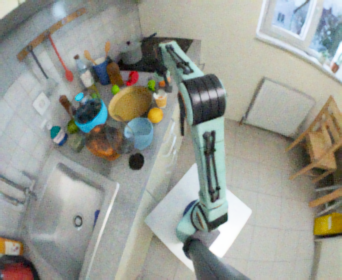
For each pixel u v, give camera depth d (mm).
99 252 374
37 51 361
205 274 120
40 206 450
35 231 398
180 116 1129
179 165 1502
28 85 378
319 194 1154
